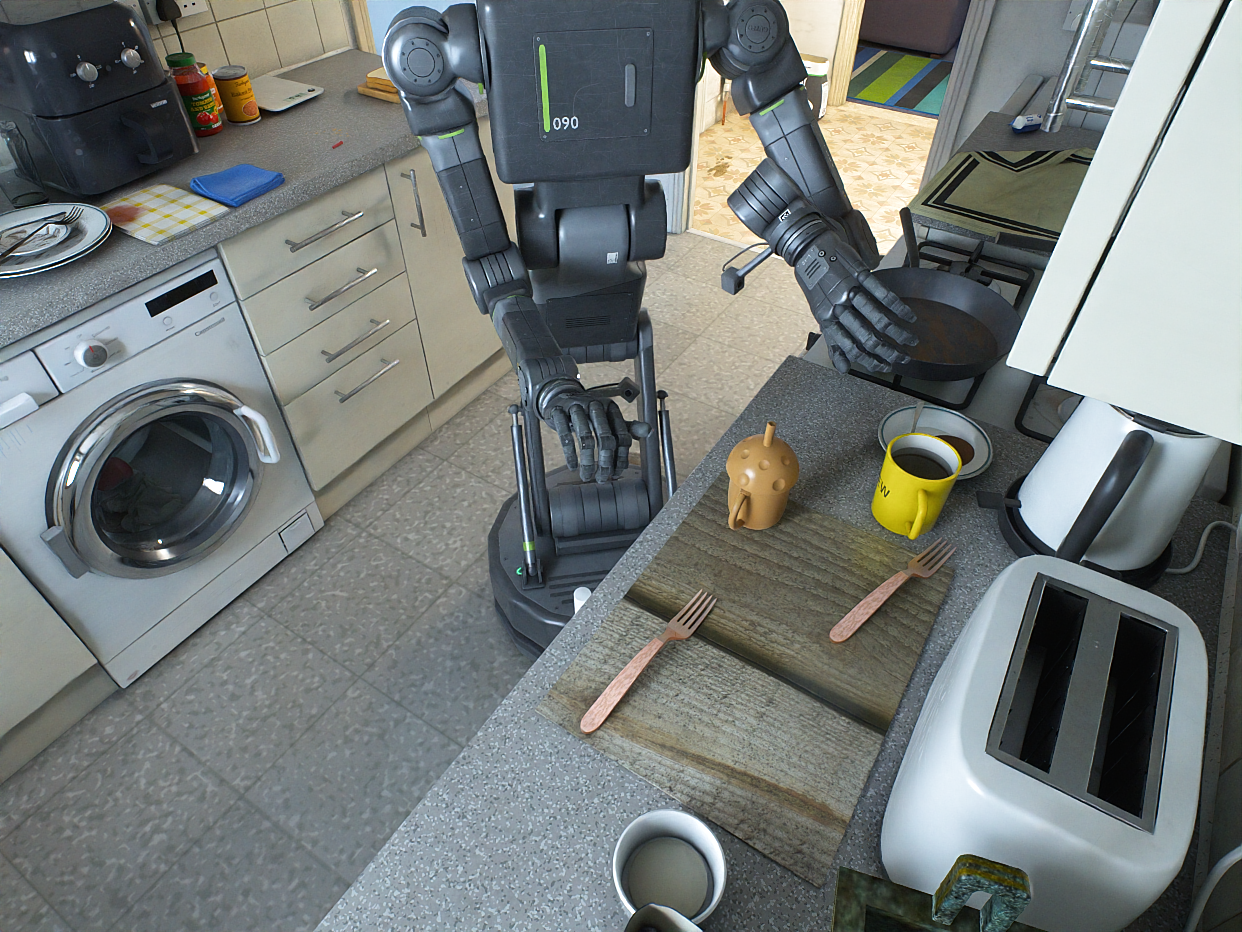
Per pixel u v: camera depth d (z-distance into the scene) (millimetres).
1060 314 348
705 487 978
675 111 1084
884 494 902
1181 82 278
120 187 1598
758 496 867
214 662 1836
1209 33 696
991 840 521
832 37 4230
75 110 1433
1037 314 353
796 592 857
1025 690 641
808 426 1061
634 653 802
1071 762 524
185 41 1877
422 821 683
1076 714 549
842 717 750
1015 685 565
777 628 823
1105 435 776
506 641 1877
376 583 2003
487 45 994
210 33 1918
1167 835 491
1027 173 1638
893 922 455
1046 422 1146
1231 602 845
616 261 1296
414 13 993
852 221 1127
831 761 719
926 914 446
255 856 1525
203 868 1509
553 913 631
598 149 1104
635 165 1128
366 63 2164
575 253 1260
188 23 1867
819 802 692
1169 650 586
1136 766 542
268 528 1952
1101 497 731
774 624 827
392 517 2167
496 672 1817
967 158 1696
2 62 1375
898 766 718
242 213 1525
